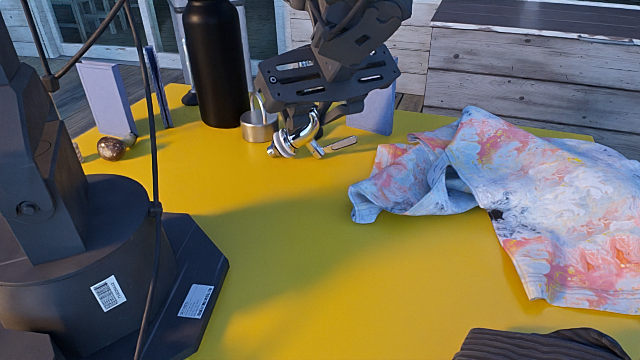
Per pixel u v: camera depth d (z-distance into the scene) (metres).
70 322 0.257
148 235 0.294
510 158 0.425
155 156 0.301
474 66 1.703
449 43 1.689
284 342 0.295
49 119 0.293
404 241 0.380
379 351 0.287
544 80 1.640
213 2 0.493
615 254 0.337
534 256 0.338
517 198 0.379
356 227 0.399
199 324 0.298
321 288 0.336
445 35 1.677
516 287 0.330
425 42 2.352
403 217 0.409
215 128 0.586
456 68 1.734
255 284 0.342
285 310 0.319
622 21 1.643
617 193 0.350
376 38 0.312
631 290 0.313
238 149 0.533
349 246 0.377
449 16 1.716
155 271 0.274
